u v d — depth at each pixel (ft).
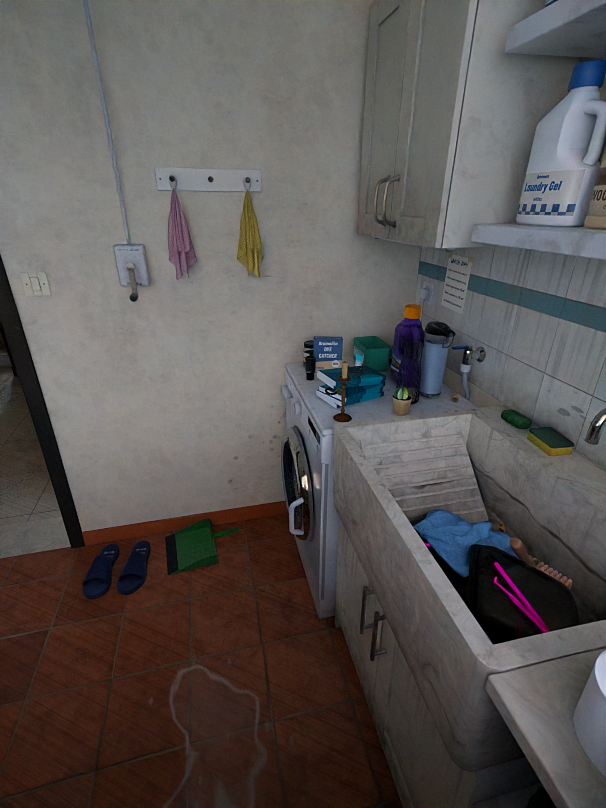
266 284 5.522
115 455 6.045
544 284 3.780
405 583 2.735
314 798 3.830
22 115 4.293
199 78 4.484
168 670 4.824
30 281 4.884
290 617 5.416
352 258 5.641
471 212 3.583
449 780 2.688
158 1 4.177
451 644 2.230
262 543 6.566
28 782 3.956
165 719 4.386
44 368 5.332
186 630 5.261
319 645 5.085
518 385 4.207
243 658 4.942
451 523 3.575
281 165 4.989
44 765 4.065
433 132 3.562
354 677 4.755
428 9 3.496
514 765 2.415
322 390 4.740
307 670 4.822
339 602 4.945
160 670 4.825
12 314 4.963
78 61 4.222
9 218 4.613
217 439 6.316
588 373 3.435
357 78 4.810
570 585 3.164
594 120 2.878
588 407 3.469
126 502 6.409
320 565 4.944
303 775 3.973
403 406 4.394
